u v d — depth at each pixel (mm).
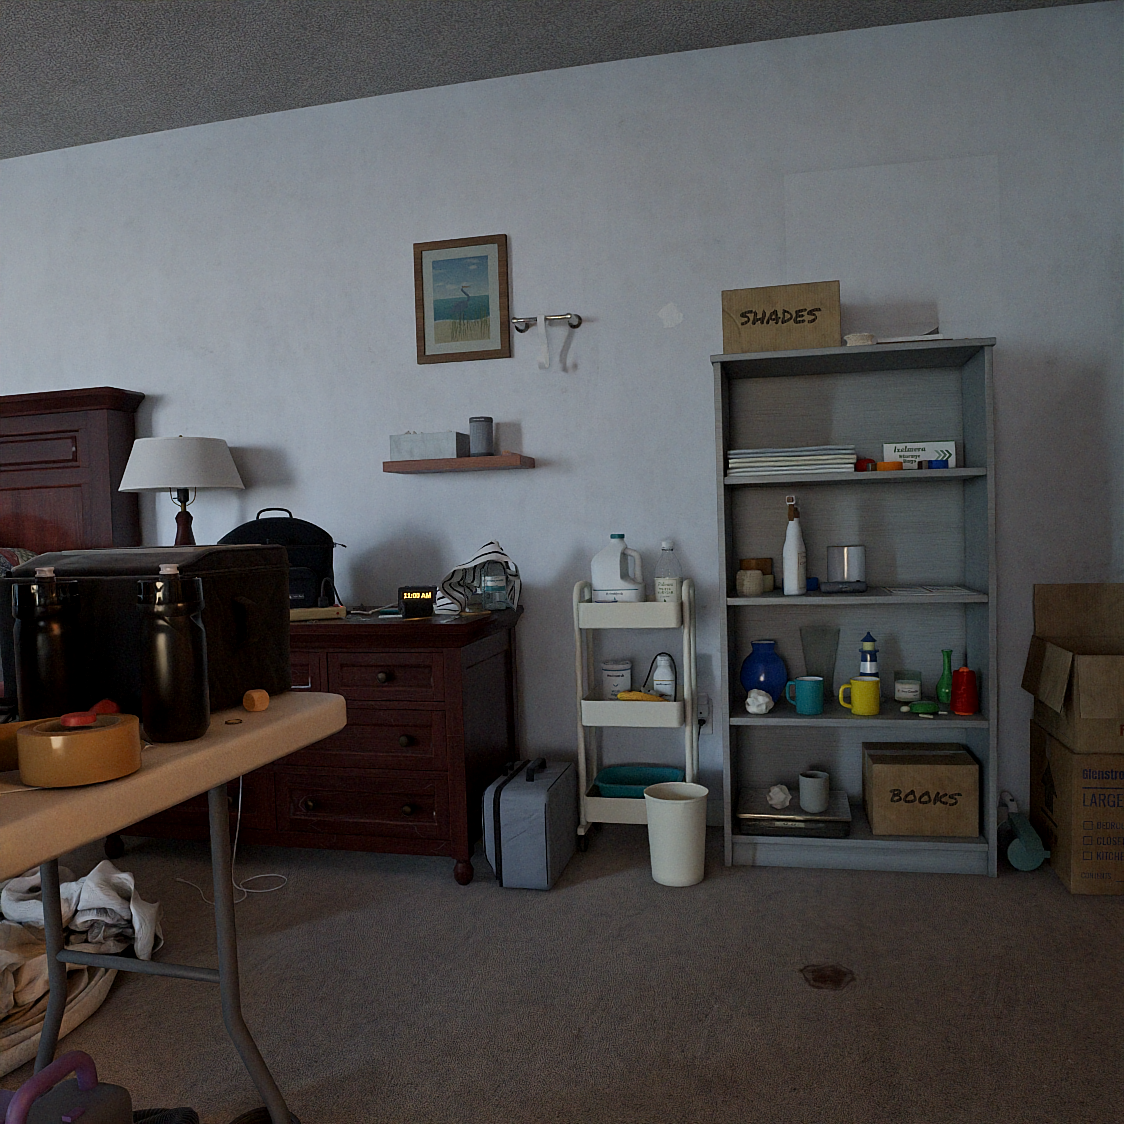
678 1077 1609
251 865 2716
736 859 2617
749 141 2845
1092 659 2283
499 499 3082
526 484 3059
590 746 2910
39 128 3223
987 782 2459
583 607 2681
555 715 3074
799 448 2522
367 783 2574
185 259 3307
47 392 3216
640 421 2964
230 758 1036
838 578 2698
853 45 2761
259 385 3263
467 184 3056
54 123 3191
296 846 2632
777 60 2813
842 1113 1488
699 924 2234
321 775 2605
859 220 2783
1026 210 2675
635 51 2869
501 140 3022
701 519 2935
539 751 3093
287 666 1351
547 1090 1583
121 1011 1875
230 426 3296
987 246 2704
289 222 3208
